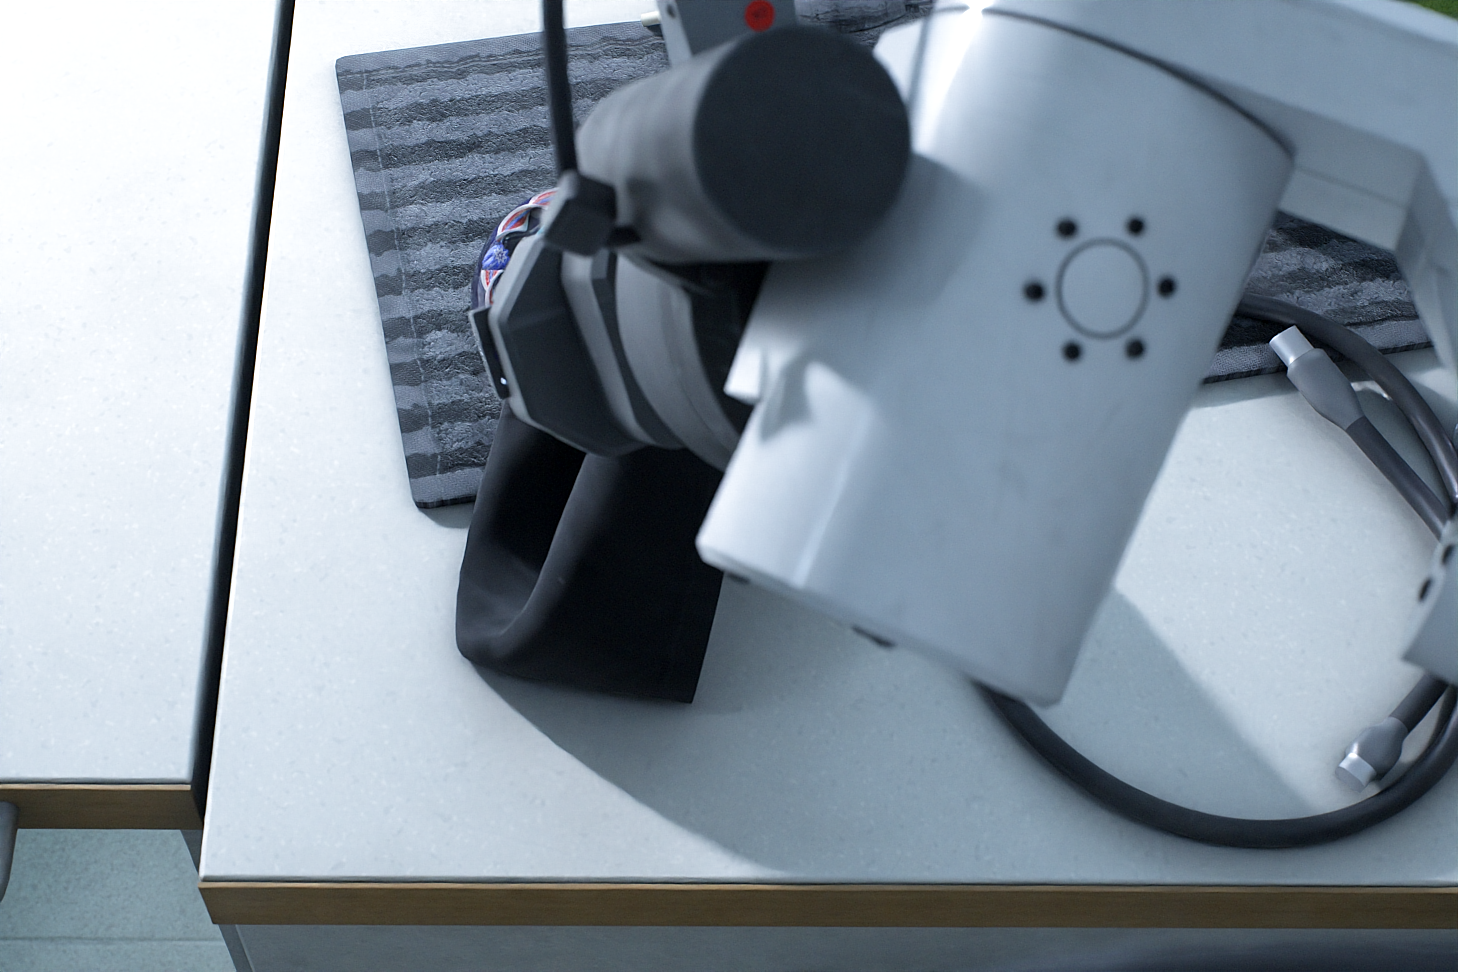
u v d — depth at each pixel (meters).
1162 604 0.715
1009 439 0.349
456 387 0.743
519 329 0.539
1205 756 0.689
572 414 0.543
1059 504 0.353
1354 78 0.342
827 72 0.339
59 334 0.752
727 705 0.692
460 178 0.787
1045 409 0.350
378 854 0.663
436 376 0.744
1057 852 0.671
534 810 0.672
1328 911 0.682
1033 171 0.351
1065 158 0.351
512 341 0.539
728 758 0.683
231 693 0.688
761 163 0.337
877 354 0.355
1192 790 0.683
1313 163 0.369
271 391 0.744
